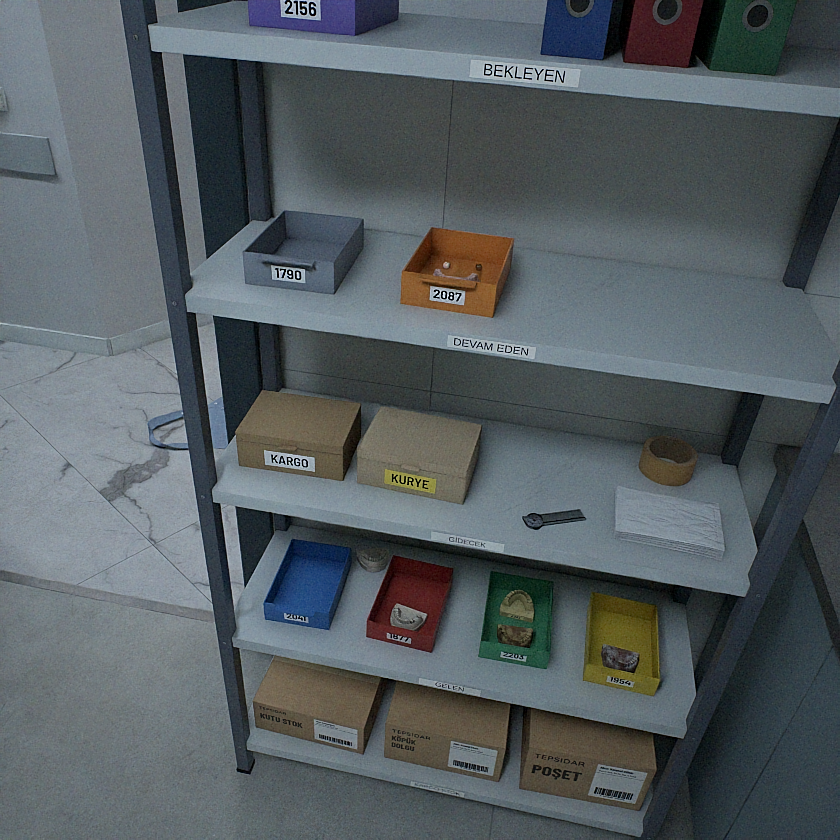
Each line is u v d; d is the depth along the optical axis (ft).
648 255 4.091
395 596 5.182
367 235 4.212
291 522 5.768
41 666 6.397
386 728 5.253
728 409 4.509
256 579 5.258
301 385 5.032
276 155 4.190
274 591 5.076
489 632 4.967
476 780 5.357
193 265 11.098
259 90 3.927
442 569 5.247
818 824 3.407
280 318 3.429
